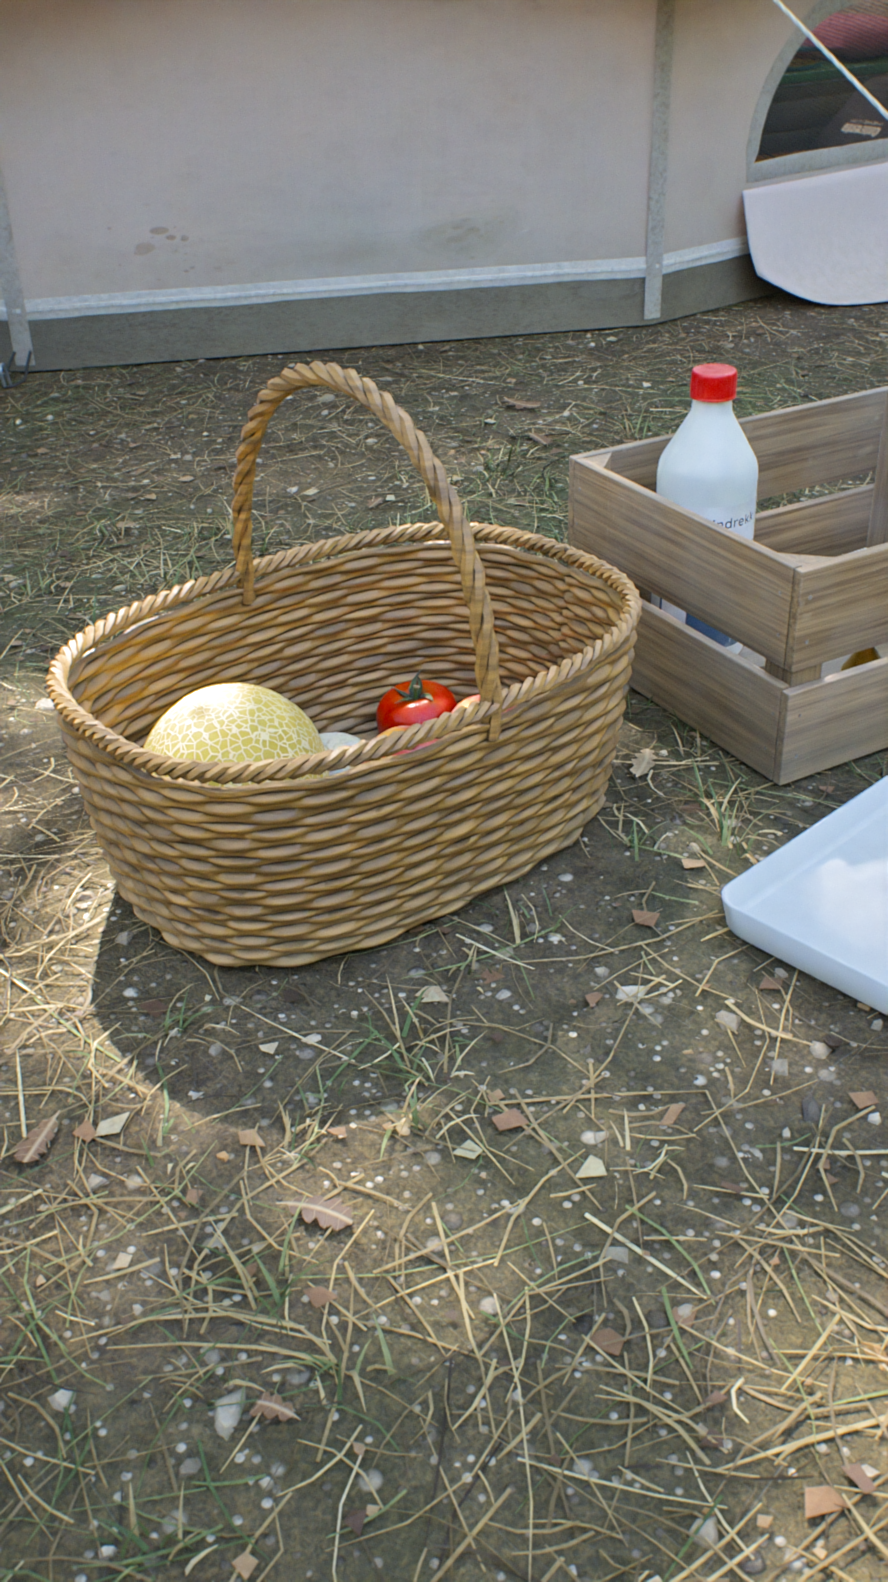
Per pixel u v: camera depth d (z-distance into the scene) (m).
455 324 2.286
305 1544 0.626
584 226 2.250
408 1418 0.677
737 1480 0.647
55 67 2.011
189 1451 0.666
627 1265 0.748
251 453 1.035
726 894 0.971
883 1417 0.669
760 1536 0.625
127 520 1.673
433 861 0.955
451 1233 0.770
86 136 2.061
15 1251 0.761
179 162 2.102
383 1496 0.644
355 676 1.198
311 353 2.264
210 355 2.240
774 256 2.397
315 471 1.799
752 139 2.332
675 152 2.235
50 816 1.127
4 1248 0.767
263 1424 0.677
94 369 2.220
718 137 2.278
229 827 0.873
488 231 2.228
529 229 2.238
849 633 1.095
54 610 1.463
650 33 2.124
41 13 1.974
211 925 0.936
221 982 0.954
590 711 0.998
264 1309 0.732
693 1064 0.875
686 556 1.156
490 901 1.022
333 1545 0.626
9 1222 0.785
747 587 1.100
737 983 0.939
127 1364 0.706
